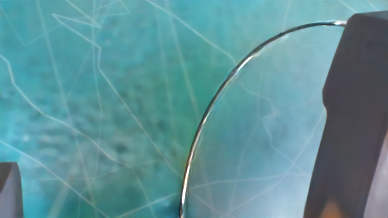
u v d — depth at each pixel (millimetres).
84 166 146
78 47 141
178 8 143
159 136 147
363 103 106
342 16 149
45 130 143
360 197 104
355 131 106
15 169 129
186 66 146
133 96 145
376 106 104
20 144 143
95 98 144
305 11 148
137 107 145
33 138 143
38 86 141
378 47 106
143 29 143
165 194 150
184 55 145
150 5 142
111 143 146
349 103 108
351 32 111
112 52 143
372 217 103
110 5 141
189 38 145
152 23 143
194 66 146
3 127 142
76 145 145
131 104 145
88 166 146
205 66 146
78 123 144
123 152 146
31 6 139
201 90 147
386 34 105
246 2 145
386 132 102
